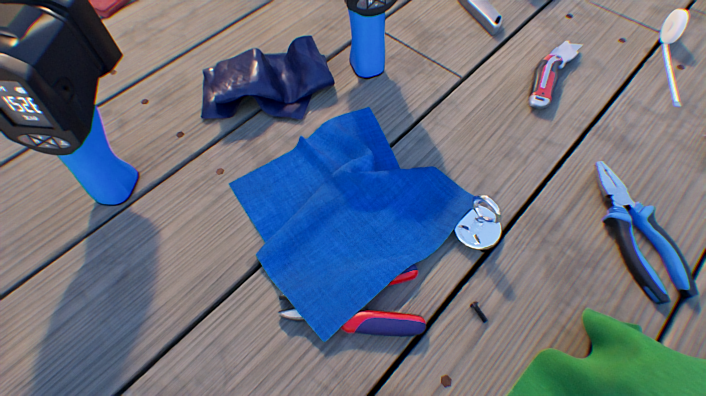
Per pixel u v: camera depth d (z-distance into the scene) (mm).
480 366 405
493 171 525
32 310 443
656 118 564
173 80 622
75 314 439
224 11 707
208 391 398
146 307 442
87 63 403
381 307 437
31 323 435
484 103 586
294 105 581
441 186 511
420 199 502
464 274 455
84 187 480
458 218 472
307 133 563
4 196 519
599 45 644
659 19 674
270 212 495
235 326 430
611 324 374
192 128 572
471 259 463
